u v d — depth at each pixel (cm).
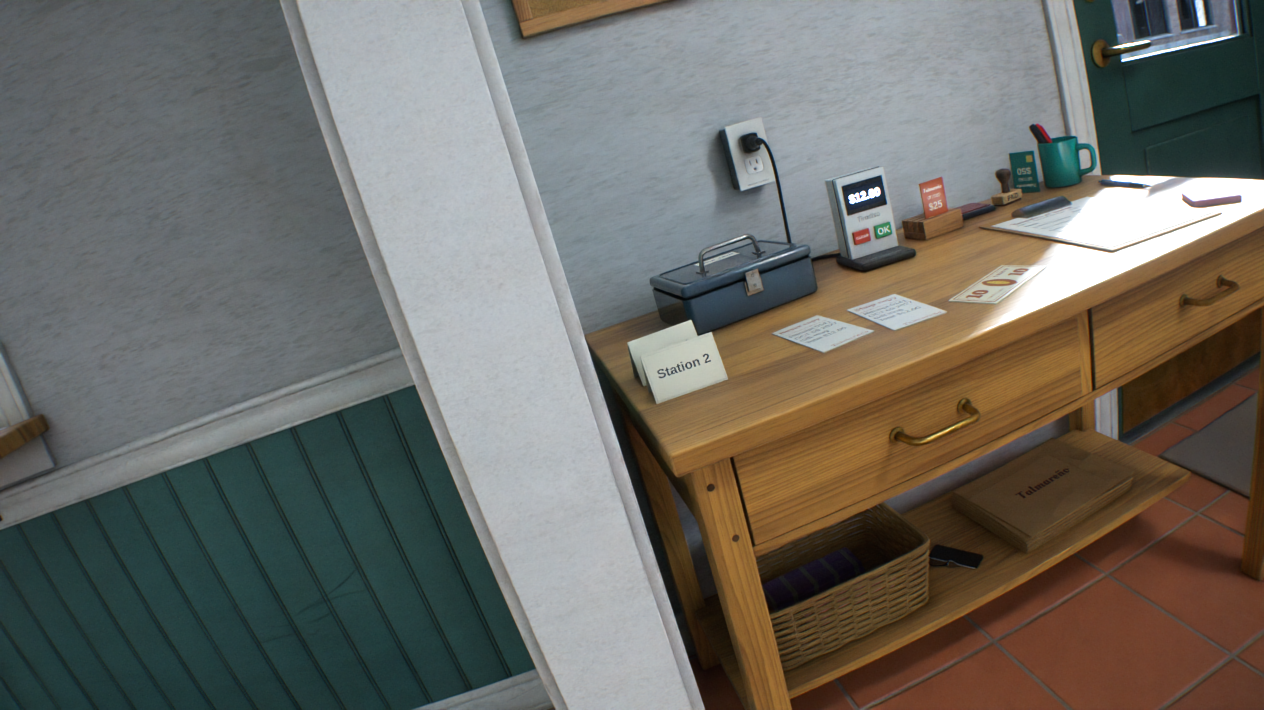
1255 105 144.1
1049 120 128.9
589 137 111.5
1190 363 155.0
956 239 105.5
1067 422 147.9
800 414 65.1
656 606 63.1
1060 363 74.3
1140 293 75.1
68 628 109.5
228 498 111.1
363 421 113.2
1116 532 126.7
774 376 73.8
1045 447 133.9
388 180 49.8
